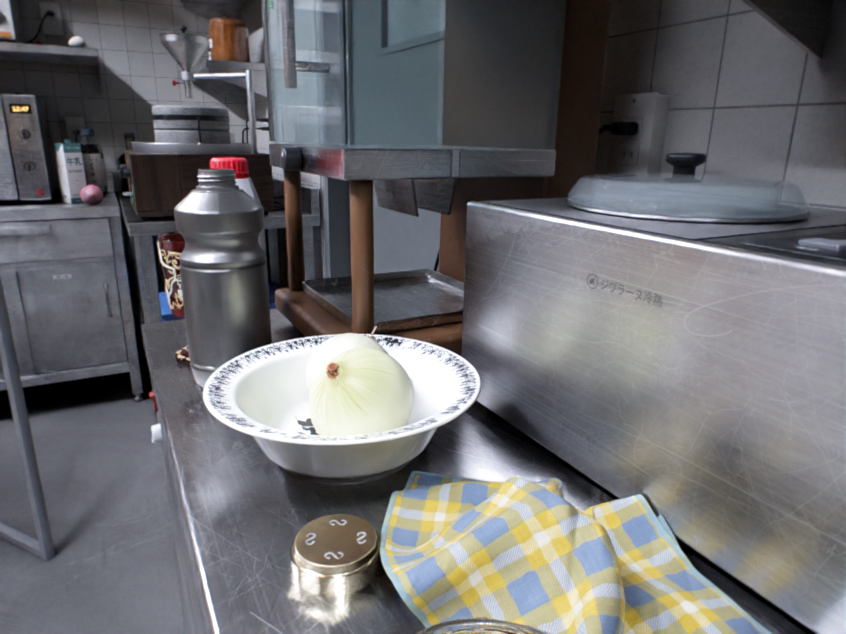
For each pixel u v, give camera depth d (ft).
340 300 2.659
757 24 2.138
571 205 1.665
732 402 1.119
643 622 1.080
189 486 1.513
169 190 6.028
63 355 7.551
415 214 2.223
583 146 2.369
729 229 1.326
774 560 1.084
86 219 7.137
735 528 1.147
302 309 2.541
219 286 1.947
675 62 2.455
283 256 8.518
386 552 1.213
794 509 1.039
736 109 2.246
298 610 1.125
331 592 1.156
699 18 2.335
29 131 6.898
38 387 8.439
